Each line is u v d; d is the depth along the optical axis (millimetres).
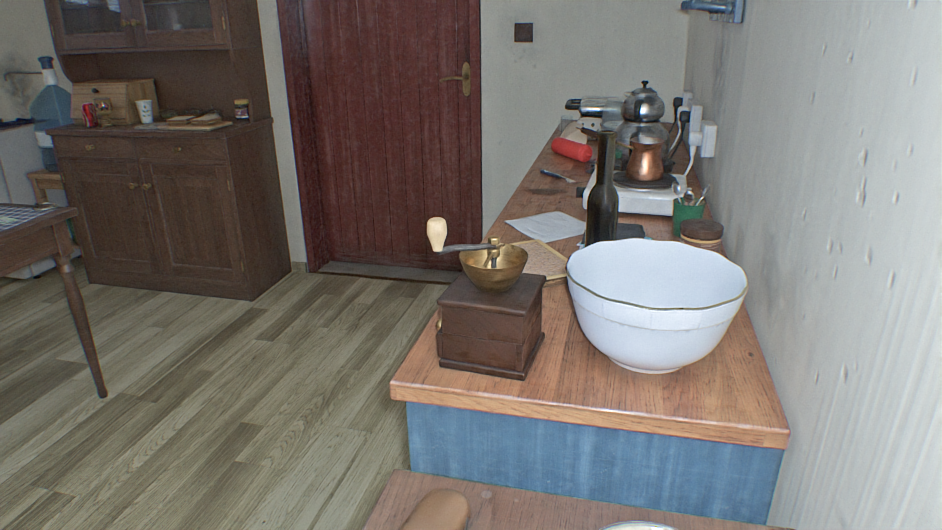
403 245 3378
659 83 2598
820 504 613
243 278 3018
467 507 662
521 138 2836
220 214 2916
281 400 2271
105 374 2446
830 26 702
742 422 712
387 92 3072
